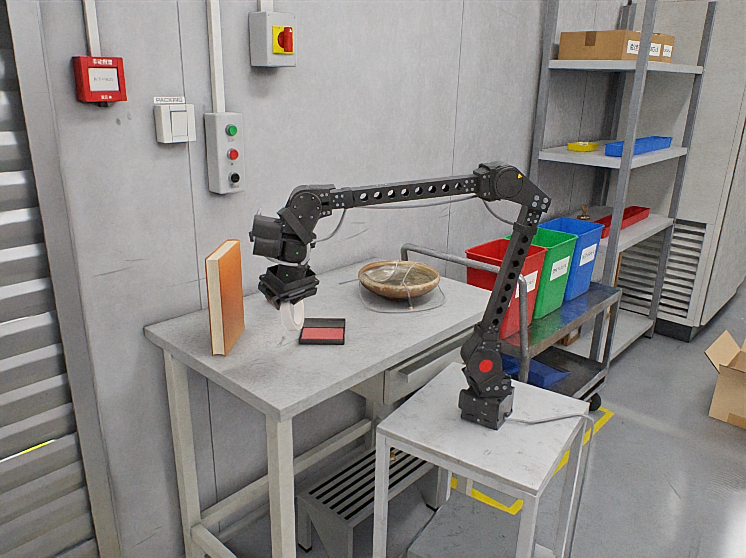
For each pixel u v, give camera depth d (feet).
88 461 4.507
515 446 4.059
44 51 3.611
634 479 7.198
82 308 4.185
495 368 4.155
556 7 8.235
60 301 4.057
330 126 5.885
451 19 6.876
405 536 6.233
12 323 3.967
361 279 5.482
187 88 4.663
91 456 4.516
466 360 4.203
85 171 4.238
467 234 8.285
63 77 3.978
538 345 6.409
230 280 4.423
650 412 8.666
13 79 3.658
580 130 10.194
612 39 7.976
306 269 3.829
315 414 6.795
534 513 3.706
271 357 4.407
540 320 7.198
